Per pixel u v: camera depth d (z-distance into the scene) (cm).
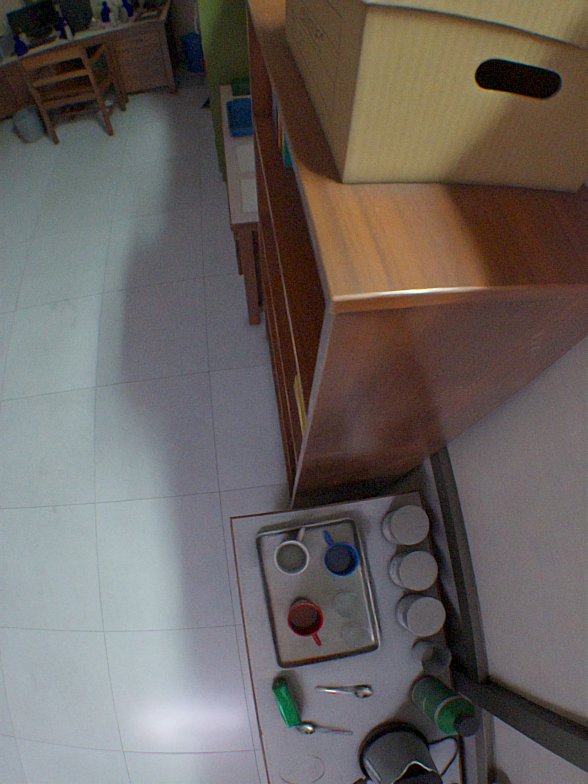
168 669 152.5
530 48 19.7
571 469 50.0
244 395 199.7
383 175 31.9
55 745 133.7
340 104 28.1
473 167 31.2
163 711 144.9
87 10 234.6
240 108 172.7
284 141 79.4
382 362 40.5
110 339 211.3
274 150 89.0
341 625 91.3
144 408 196.9
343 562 96.6
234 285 223.7
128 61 266.6
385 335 35.2
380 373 43.1
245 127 166.7
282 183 84.3
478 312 33.1
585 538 46.8
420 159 30.4
